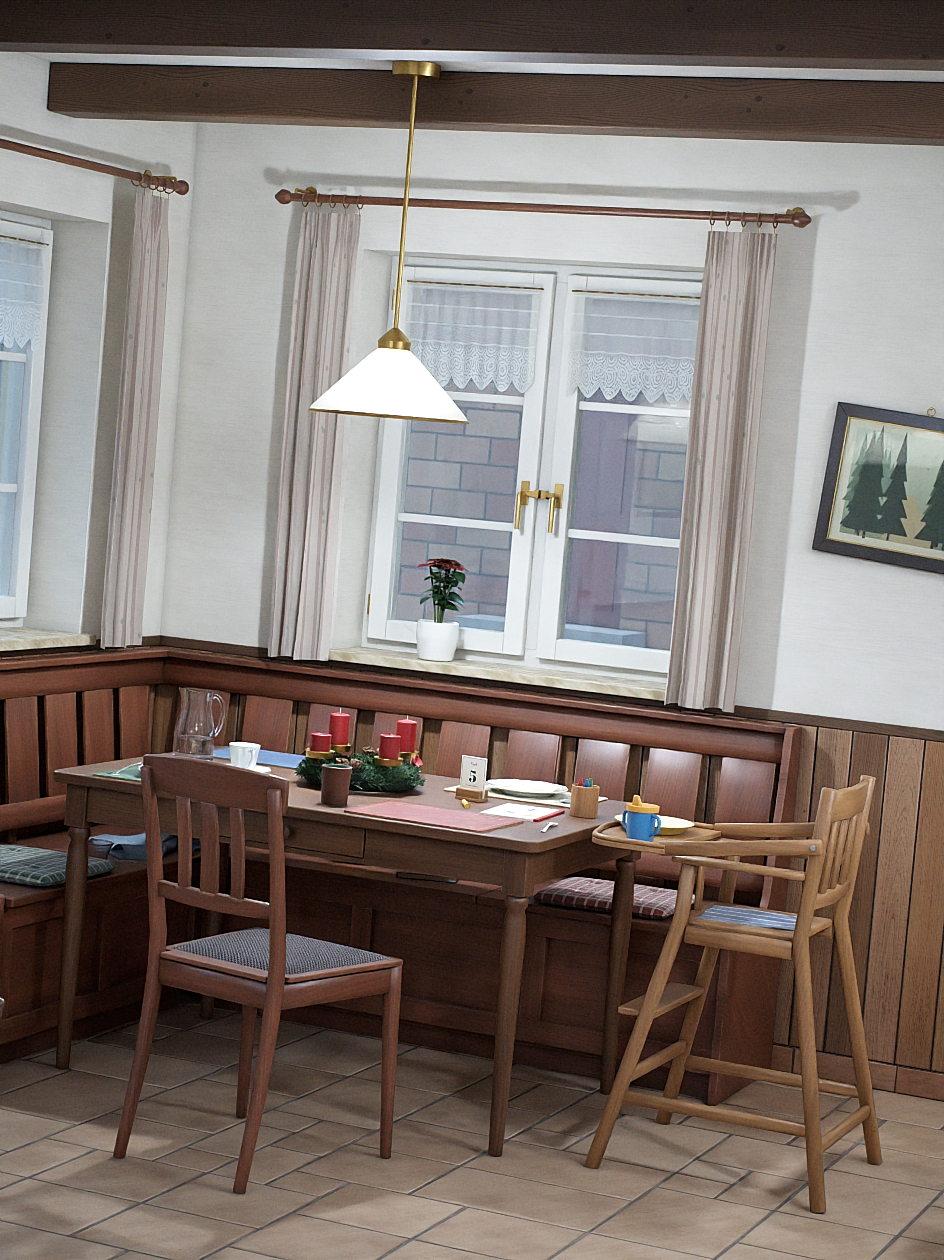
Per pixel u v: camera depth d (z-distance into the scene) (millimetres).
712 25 5070
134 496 7411
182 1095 6321
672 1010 6718
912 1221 5778
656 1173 5984
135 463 7402
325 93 6647
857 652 6965
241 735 7715
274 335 7633
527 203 7194
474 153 7360
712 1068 6350
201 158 7711
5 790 7073
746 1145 6295
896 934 6942
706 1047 6663
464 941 6947
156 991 5769
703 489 7025
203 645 7754
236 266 7676
